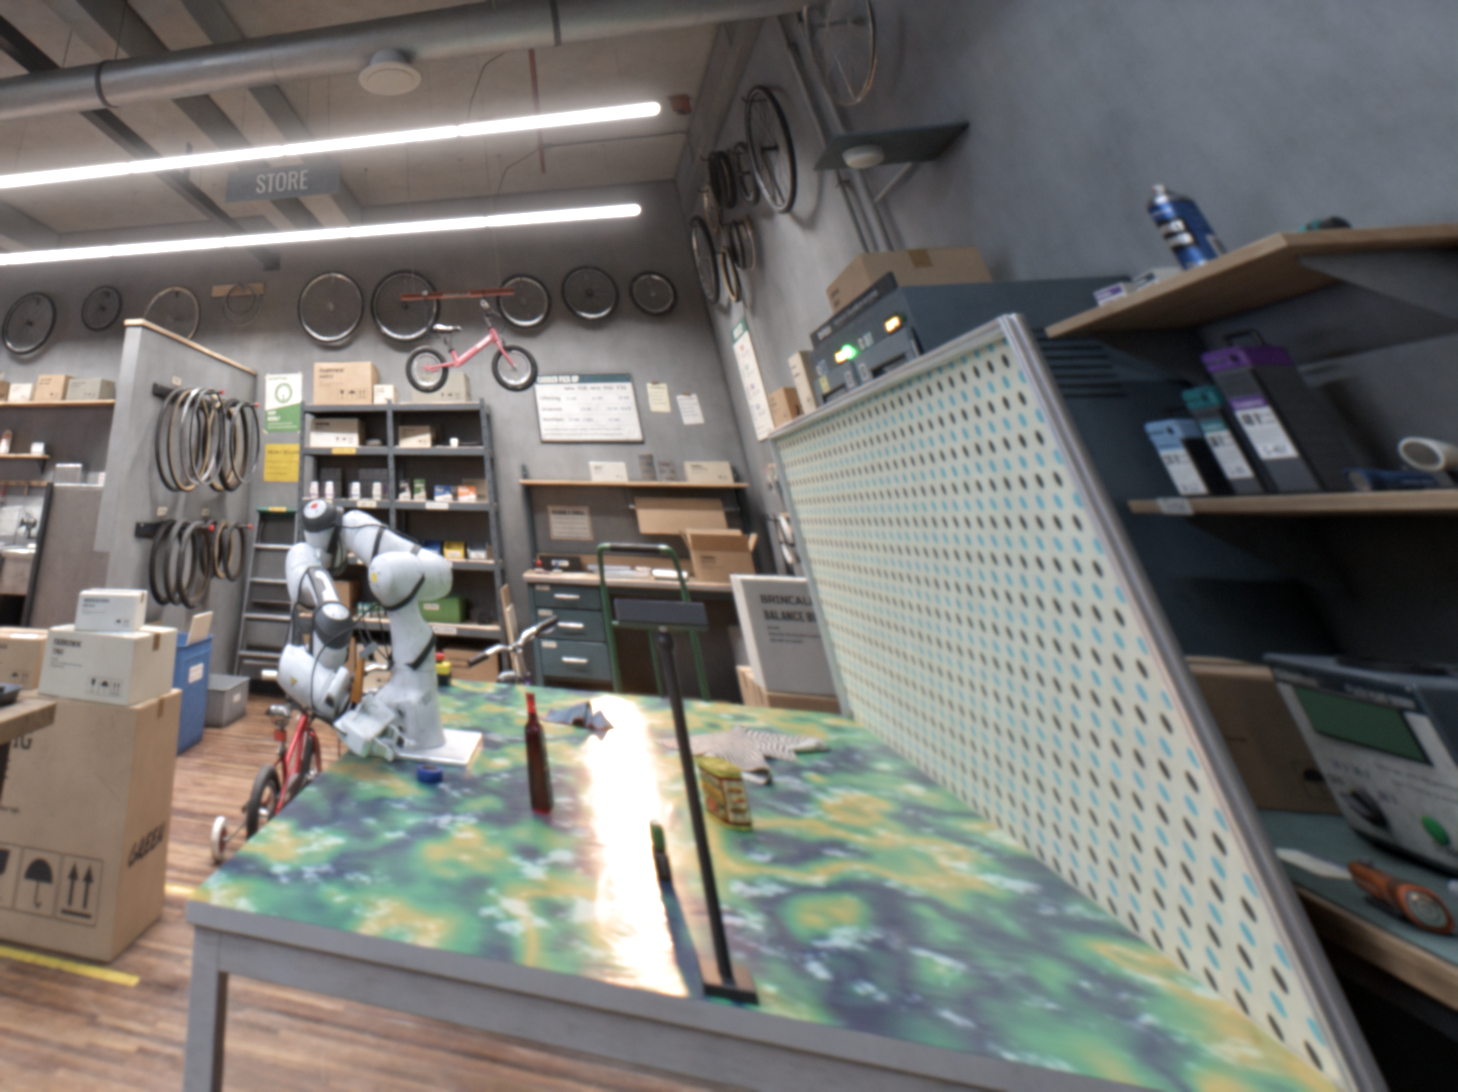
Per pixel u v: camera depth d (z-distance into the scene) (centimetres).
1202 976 92.9
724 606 528.2
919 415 146.7
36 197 769.9
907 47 252.5
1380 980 80.0
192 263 795.8
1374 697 91.7
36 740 269.1
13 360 802.2
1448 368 112.3
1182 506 136.1
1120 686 99.9
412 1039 202.4
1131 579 93.4
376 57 355.8
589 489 587.2
